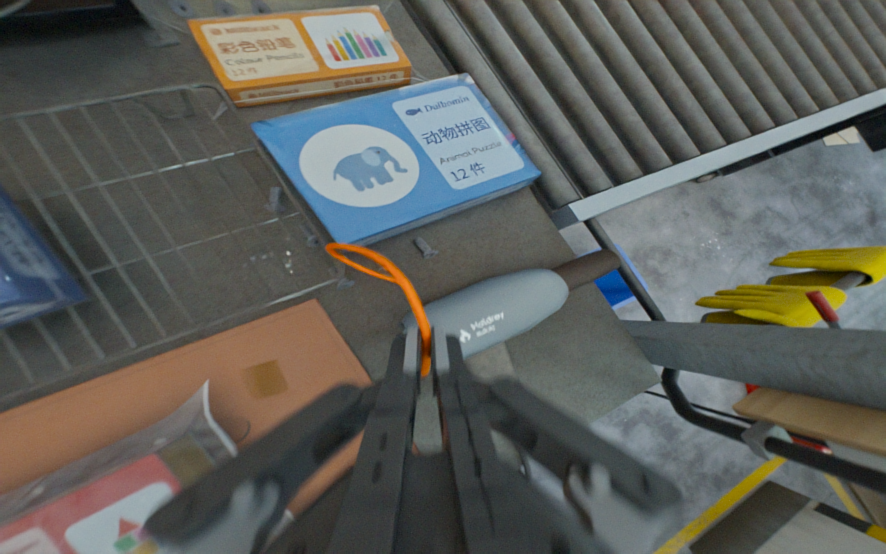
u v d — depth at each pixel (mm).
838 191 1619
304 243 306
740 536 1080
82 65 288
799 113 494
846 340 245
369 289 312
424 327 141
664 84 445
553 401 336
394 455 76
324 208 266
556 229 372
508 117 380
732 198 1442
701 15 485
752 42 493
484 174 305
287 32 308
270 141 265
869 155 1729
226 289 284
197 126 302
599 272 310
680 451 1167
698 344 331
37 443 235
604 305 369
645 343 402
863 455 215
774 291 394
